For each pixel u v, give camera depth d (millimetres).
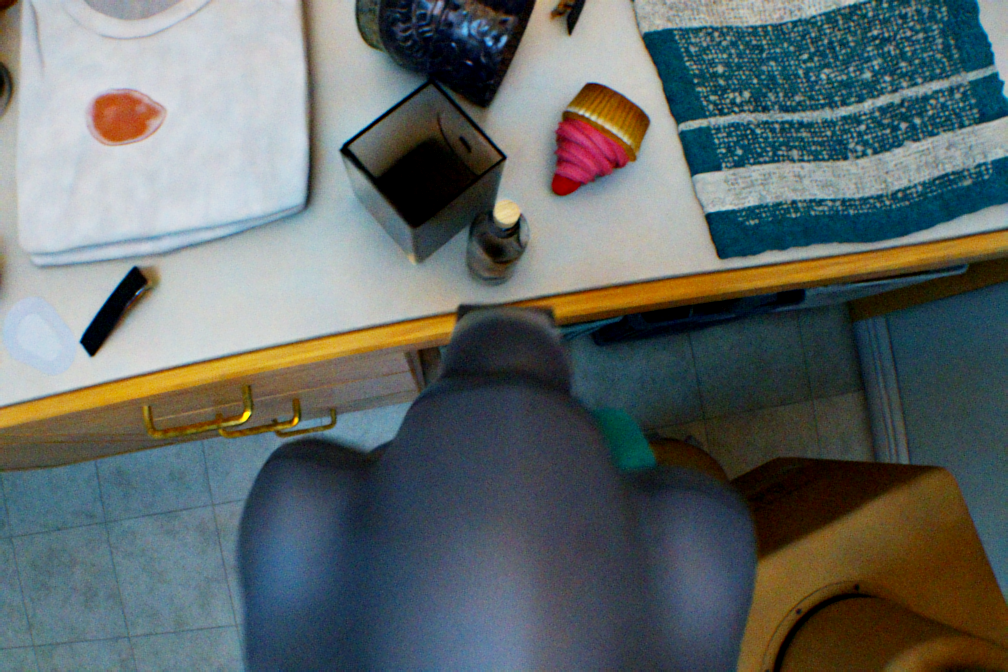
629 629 78
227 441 1357
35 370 439
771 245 404
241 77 398
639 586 81
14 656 1392
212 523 1360
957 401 1033
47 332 436
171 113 402
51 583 1385
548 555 72
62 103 408
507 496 74
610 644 74
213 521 1360
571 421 84
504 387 84
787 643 460
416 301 423
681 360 1301
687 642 85
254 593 99
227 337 431
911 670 340
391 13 347
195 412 692
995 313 928
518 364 90
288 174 398
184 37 400
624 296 414
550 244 418
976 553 451
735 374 1294
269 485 99
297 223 427
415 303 423
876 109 399
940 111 396
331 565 92
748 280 409
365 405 1095
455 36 341
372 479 94
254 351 431
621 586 77
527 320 97
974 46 392
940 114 395
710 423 1298
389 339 423
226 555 1359
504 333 93
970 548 451
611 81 414
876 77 398
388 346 426
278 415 965
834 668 390
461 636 71
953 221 400
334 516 95
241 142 398
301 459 101
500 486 75
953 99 396
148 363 434
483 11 329
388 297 424
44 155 408
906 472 477
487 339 93
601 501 80
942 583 453
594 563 75
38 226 407
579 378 1314
